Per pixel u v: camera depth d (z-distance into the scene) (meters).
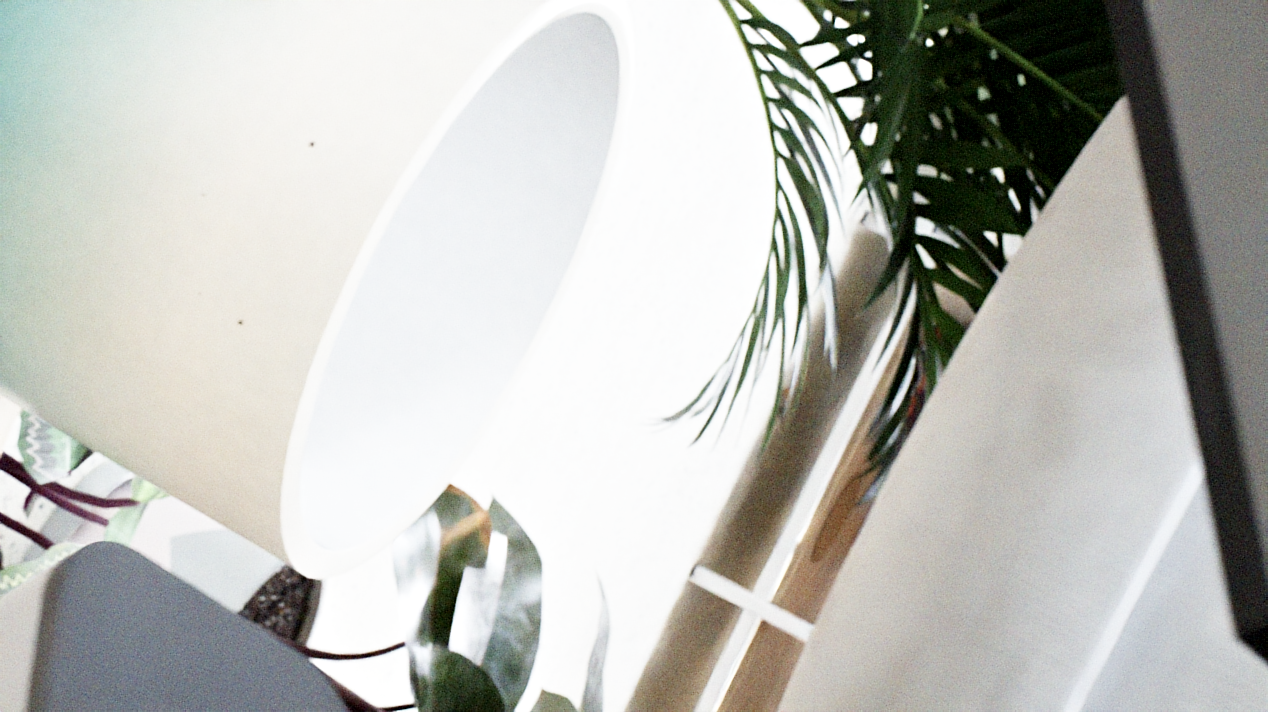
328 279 0.483
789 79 2.462
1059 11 2.332
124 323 0.506
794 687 0.213
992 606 0.200
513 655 2.765
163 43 0.502
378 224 0.481
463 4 0.499
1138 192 0.210
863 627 0.207
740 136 4.377
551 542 4.523
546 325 0.591
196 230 0.494
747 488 5.668
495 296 0.594
